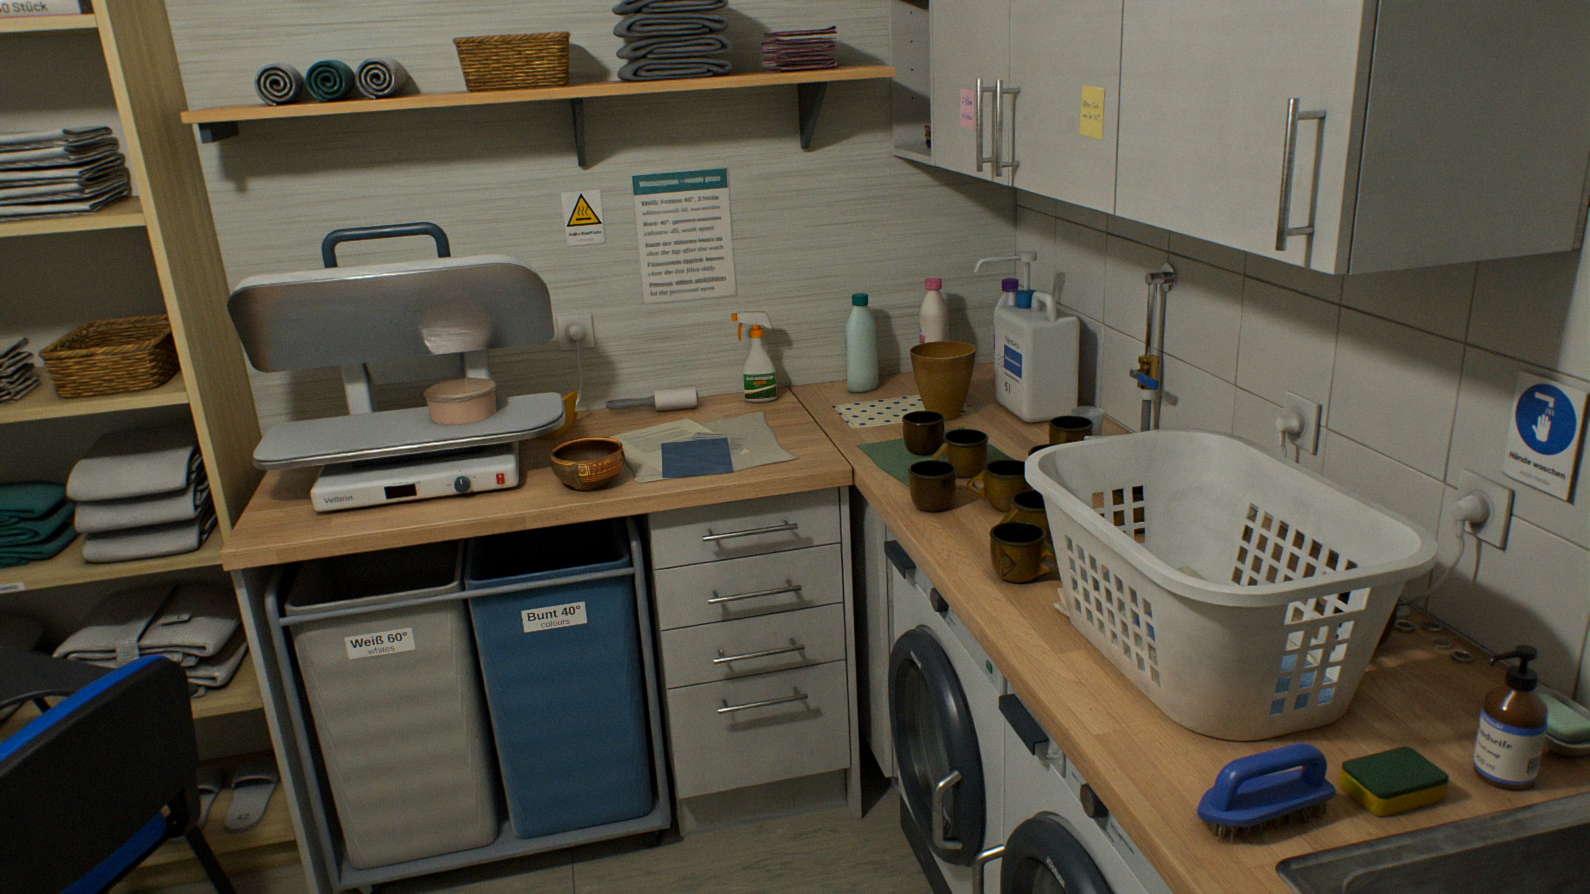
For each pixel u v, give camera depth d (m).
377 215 2.585
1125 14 1.648
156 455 2.384
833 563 2.469
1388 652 1.580
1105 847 1.544
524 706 2.448
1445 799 1.284
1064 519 1.600
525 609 2.373
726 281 2.809
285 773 2.340
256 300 2.232
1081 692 1.528
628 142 2.657
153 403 2.245
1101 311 2.539
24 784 1.713
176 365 2.399
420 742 2.421
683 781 2.560
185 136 2.384
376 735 2.393
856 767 2.654
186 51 2.399
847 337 2.803
